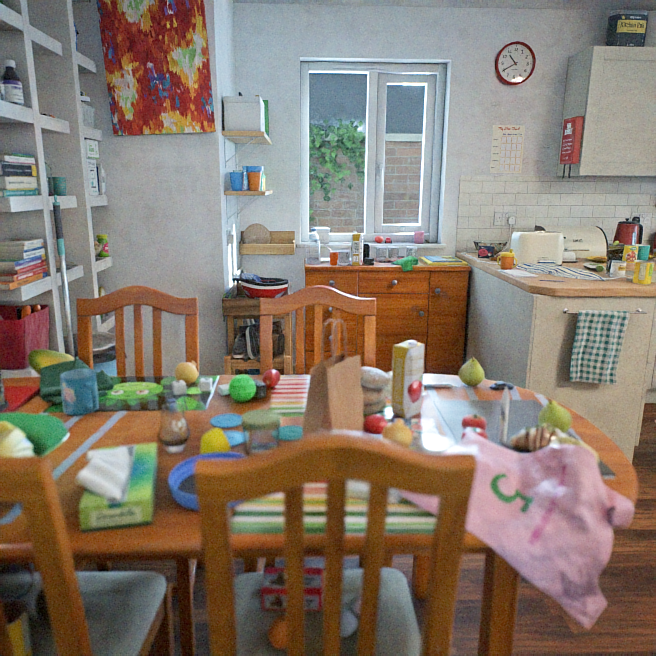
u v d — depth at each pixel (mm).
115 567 2074
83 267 2708
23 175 2067
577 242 3621
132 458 1217
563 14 3598
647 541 2253
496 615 1142
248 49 3567
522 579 2028
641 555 2168
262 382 1781
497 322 3080
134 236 2982
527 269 3098
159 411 1549
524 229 3900
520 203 3857
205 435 1268
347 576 1323
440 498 827
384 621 1186
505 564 1115
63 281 2331
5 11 1937
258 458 773
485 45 3620
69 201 2500
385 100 3797
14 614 1060
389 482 785
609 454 1323
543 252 3162
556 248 3167
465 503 812
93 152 2711
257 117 2976
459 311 3585
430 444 1278
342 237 3976
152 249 3002
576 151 3495
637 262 2673
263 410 1335
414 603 1907
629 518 1072
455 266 3504
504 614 1143
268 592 1200
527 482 1145
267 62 3590
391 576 1326
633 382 2714
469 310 3596
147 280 3039
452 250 3919
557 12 3593
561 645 1741
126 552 985
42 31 2465
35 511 792
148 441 1369
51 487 793
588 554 1004
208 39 2777
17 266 2020
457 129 3733
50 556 827
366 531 839
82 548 981
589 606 1024
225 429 1439
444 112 3809
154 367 1885
